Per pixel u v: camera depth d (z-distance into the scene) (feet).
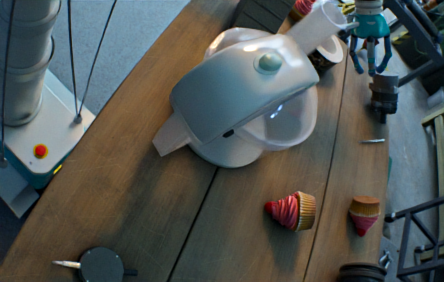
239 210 1.766
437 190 8.871
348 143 2.506
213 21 2.241
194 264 1.519
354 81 2.934
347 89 2.807
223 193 1.756
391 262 3.630
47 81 3.729
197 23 2.153
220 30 2.240
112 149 1.535
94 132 1.518
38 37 2.101
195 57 2.025
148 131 1.670
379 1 2.041
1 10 1.860
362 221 2.087
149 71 1.812
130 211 1.465
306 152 2.209
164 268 1.438
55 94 3.729
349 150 2.480
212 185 1.743
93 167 1.453
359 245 2.150
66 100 3.779
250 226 1.761
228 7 2.391
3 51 2.122
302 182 2.084
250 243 1.720
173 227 1.541
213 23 2.233
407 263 6.744
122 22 5.205
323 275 1.886
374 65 2.235
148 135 1.662
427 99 10.991
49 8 1.979
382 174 2.617
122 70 4.870
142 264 1.395
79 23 4.773
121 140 1.576
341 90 2.745
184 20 2.103
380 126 2.889
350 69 2.983
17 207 3.099
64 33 4.574
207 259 1.562
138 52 5.144
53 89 3.737
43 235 1.223
